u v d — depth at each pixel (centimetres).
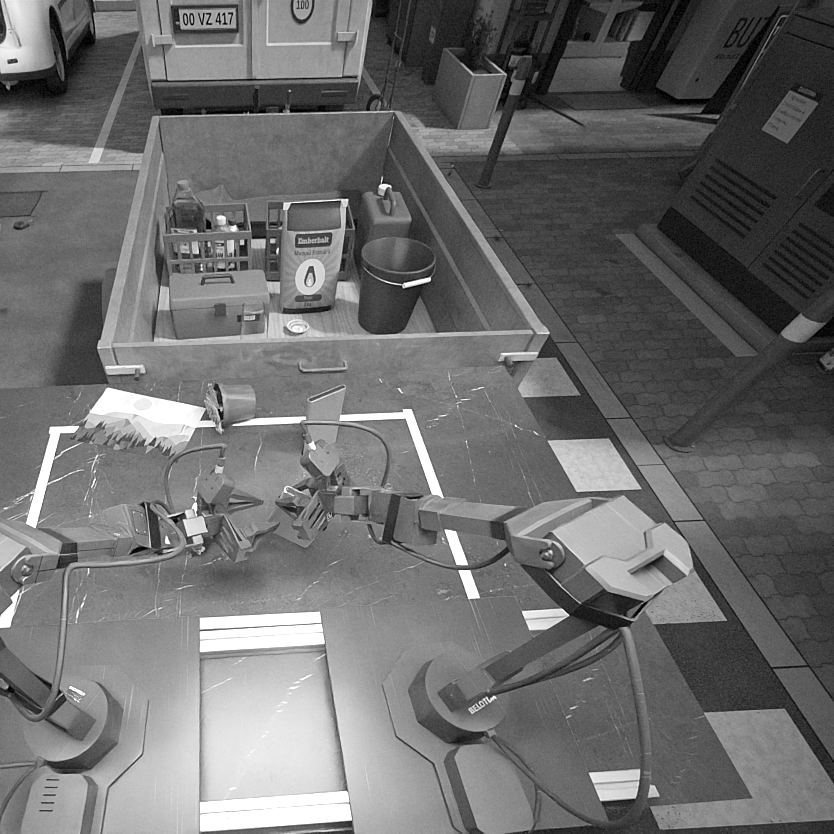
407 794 66.8
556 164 424.9
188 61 390.6
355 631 80.6
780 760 151.6
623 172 414.2
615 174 411.9
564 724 72.0
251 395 110.1
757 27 466.1
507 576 91.8
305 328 193.7
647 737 37.0
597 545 36.8
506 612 82.4
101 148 451.5
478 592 89.9
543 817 65.2
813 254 249.6
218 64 393.0
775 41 323.4
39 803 61.6
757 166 274.6
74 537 49.0
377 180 257.0
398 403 119.8
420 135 467.4
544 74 524.6
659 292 306.2
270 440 112.7
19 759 68.7
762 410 243.4
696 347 273.4
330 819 65.7
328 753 74.2
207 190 253.6
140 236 177.0
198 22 371.3
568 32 494.5
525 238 347.8
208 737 75.6
